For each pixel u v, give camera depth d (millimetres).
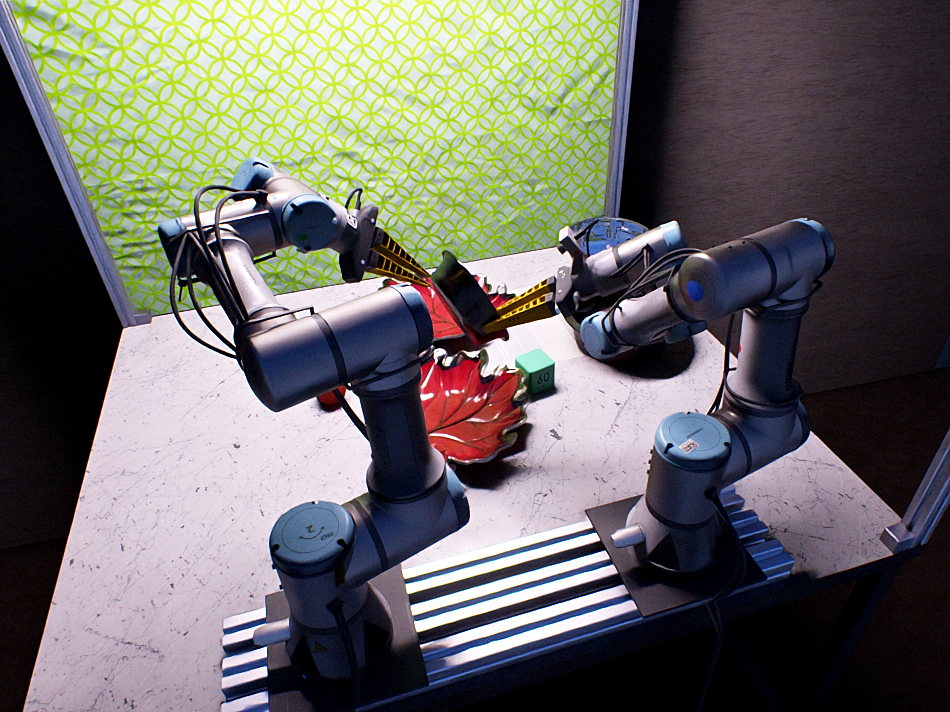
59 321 1667
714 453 765
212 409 1245
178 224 692
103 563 971
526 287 1570
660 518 840
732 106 1755
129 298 1470
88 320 1683
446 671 789
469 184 1560
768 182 1919
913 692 1615
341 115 1387
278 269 1540
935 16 1741
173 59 1242
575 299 954
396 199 1528
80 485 1973
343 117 1391
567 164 1605
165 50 1231
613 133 1582
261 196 728
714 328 2203
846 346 2407
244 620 845
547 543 935
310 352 589
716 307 687
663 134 1755
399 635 815
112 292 1427
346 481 1087
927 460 2228
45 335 1680
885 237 2146
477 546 974
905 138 1942
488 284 1502
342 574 691
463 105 1450
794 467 1081
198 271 687
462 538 987
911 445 2287
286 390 583
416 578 893
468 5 1339
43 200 1495
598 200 1688
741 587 857
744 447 805
